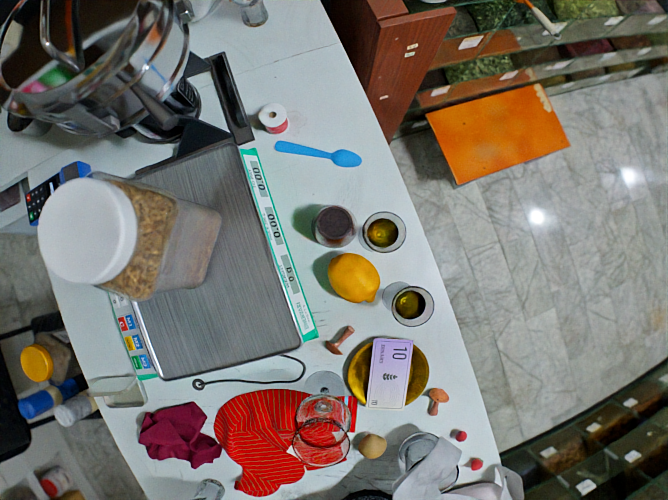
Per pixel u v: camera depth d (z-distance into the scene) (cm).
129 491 149.7
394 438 60.1
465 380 60.8
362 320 61.3
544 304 156.5
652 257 158.0
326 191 62.5
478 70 110.8
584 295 156.8
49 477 129.9
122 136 54.4
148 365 54.0
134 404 60.0
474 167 127.3
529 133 128.2
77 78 28.2
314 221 56.0
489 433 60.2
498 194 159.2
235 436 59.7
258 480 58.5
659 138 161.8
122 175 62.5
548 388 154.2
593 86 162.1
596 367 154.8
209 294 50.1
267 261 50.4
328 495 59.4
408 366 58.9
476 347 155.3
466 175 127.1
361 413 60.4
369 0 60.9
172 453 59.4
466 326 155.9
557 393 154.1
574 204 159.2
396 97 100.9
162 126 33.5
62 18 28.2
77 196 28.1
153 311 49.9
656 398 136.1
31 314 154.7
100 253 27.9
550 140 128.1
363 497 56.8
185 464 59.5
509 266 157.4
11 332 85.8
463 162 127.3
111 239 27.9
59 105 26.1
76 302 61.1
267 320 49.9
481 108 128.6
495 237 158.1
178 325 49.8
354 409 60.2
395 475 59.7
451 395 60.6
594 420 141.5
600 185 159.8
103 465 150.4
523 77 121.0
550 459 133.7
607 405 146.5
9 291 155.2
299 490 59.4
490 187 159.3
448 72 113.0
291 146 62.3
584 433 135.7
